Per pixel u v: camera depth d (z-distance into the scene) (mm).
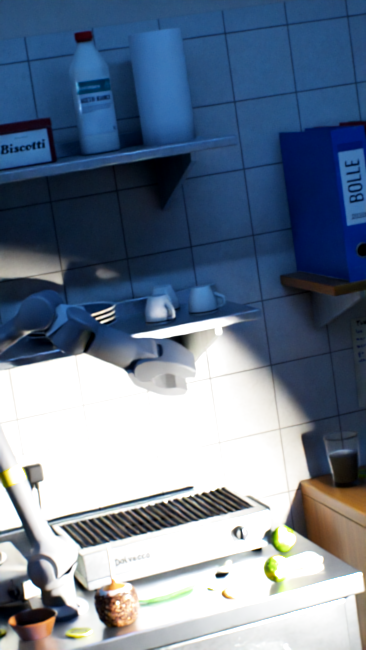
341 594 2866
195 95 3313
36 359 2971
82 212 3258
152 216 3311
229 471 3436
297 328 3453
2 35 3162
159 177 3288
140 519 3145
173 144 3043
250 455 3449
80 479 3321
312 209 3277
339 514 3299
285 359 3452
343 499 3295
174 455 3388
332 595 2860
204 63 3312
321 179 3200
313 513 3449
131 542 2991
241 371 3419
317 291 3231
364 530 3181
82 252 3268
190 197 3335
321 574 2898
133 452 3355
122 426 3340
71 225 3253
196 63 3306
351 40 3421
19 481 2852
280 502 3486
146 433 3360
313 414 3490
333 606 2873
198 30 3300
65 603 2869
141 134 3270
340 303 3303
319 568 2934
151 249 3318
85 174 3251
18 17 3169
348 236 3148
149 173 3298
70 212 3249
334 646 2883
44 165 2957
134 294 3316
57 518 3314
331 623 2875
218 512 3112
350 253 3154
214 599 2847
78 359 3290
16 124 2992
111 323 3092
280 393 3457
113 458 3341
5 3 3157
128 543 2988
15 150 2998
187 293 3344
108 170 3267
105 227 3278
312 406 3487
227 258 3379
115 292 3302
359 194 3146
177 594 2896
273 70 3367
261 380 3438
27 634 2762
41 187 3223
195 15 3294
